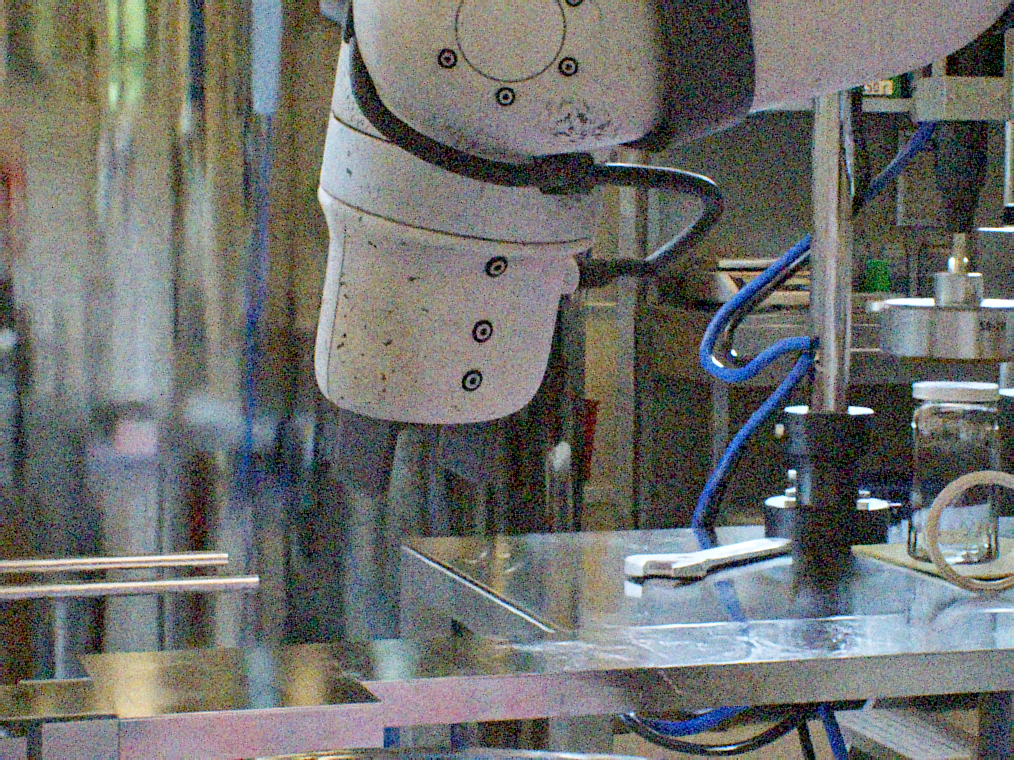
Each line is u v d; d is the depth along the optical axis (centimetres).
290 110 262.5
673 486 570.5
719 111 59.7
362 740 141.2
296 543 266.4
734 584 184.4
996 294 296.1
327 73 264.4
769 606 174.9
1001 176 588.9
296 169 263.3
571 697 151.2
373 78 61.2
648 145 61.1
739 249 570.8
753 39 59.2
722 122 60.3
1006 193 443.3
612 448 565.4
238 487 263.0
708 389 571.2
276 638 266.1
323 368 67.6
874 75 61.2
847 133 205.0
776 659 155.1
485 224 64.9
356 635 271.3
